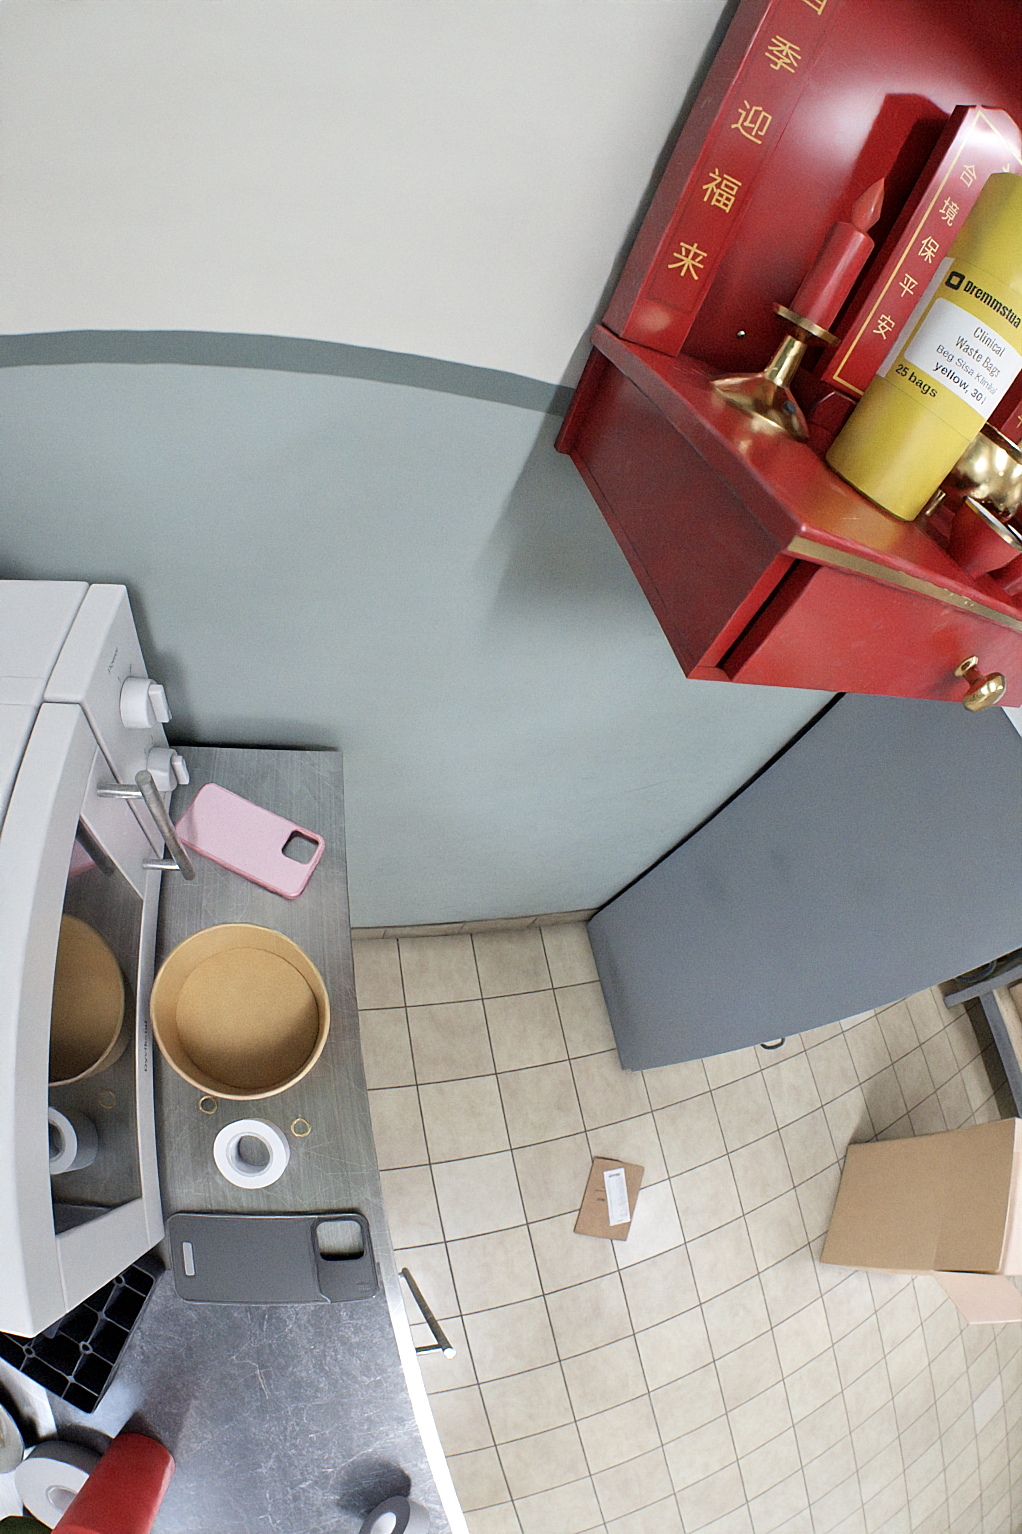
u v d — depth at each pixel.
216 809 0.523
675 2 0.154
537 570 0.506
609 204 0.265
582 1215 0.992
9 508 0.322
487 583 0.507
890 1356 0.706
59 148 0.153
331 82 0.178
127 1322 0.182
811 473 0.229
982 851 0.543
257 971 0.440
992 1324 0.727
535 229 0.274
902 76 0.168
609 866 1.207
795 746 0.876
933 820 0.619
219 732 0.595
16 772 0.241
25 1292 0.089
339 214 0.245
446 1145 1.046
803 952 0.807
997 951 0.497
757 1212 1.056
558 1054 1.269
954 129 0.171
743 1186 1.106
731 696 0.744
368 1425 0.194
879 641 0.254
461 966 1.358
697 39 0.174
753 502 0.196
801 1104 1.303
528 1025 1.301
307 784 0.587
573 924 1.529
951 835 0.590
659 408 0.255
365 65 0.174
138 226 0.212
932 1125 1.303
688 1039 1.052
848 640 0.247
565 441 0.393
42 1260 0.111
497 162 0.236
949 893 0.580
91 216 0.195
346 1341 0.248
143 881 0.397
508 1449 0.522
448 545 0.465
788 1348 0.760
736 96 0.178
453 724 0.670
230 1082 0.368
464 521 0.449
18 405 0.267
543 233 0.277
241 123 0.184
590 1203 1.017
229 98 0.170
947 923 0.574
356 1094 0.404
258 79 0.166
